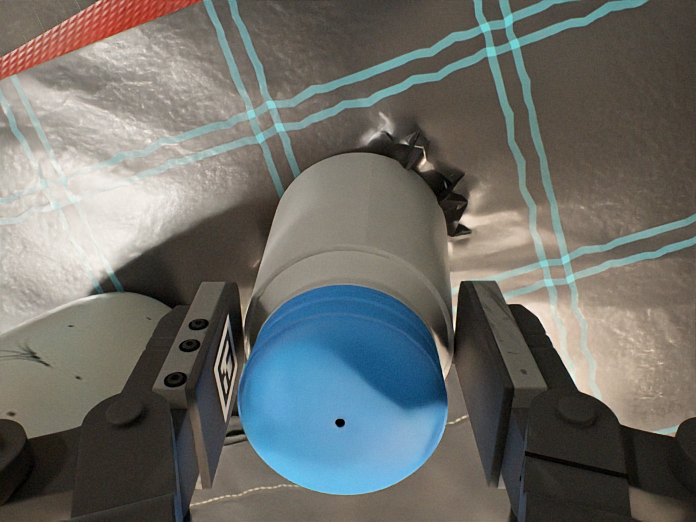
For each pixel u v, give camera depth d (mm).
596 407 80
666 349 209
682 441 74
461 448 219
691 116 182
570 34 176
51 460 79
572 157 189
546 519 58
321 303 100
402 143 186
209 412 95
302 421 98
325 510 222
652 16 173
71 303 188
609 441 74
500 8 175
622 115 183
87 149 196
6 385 129
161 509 60
